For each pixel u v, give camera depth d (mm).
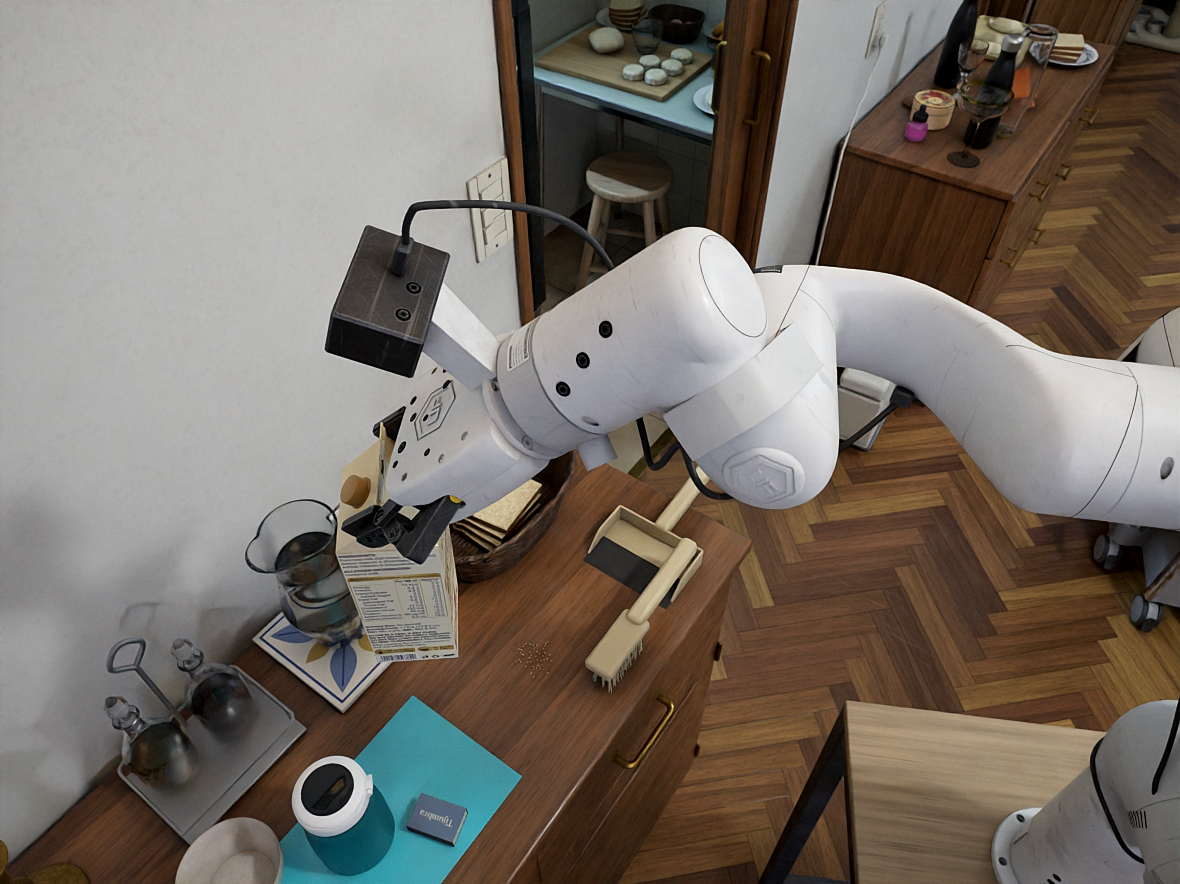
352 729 966
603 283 416
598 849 1232
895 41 2220
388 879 857
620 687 998
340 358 985
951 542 2169
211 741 950
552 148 2860
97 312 714
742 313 395
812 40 1751
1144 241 3065
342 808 776
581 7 2664
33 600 783
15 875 864
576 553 1129
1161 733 680
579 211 3231
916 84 2348
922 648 1966
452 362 451
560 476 1166
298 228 852
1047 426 412
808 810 1220
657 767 1350
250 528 983
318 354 953
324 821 769
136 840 886
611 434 2437
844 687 1902
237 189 775
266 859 867
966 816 929
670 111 2200
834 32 1834
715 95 1736
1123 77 3967
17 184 620
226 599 1001
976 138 2083
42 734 859
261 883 852
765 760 1791
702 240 394
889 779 958
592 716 974
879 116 2224
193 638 983
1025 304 2825
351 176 881
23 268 649
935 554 2144
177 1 659
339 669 1004
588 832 1141
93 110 642
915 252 2208
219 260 791
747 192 1883
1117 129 3630
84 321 708
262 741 949
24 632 790
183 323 788
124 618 883
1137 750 687
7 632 775
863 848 908
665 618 1061
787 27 1608
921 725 1000
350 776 795
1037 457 418
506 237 1145
